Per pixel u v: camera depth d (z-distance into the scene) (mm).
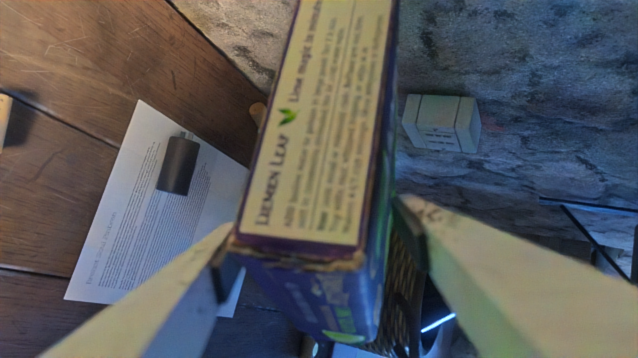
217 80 622
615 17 400
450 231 82
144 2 503
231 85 649
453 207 1170
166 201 564
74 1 433
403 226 102
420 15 462
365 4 123
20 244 417
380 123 105
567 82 503
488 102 603
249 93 689
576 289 53
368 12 121
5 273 409
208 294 85
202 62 593
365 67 112
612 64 461
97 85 465
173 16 541
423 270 89
